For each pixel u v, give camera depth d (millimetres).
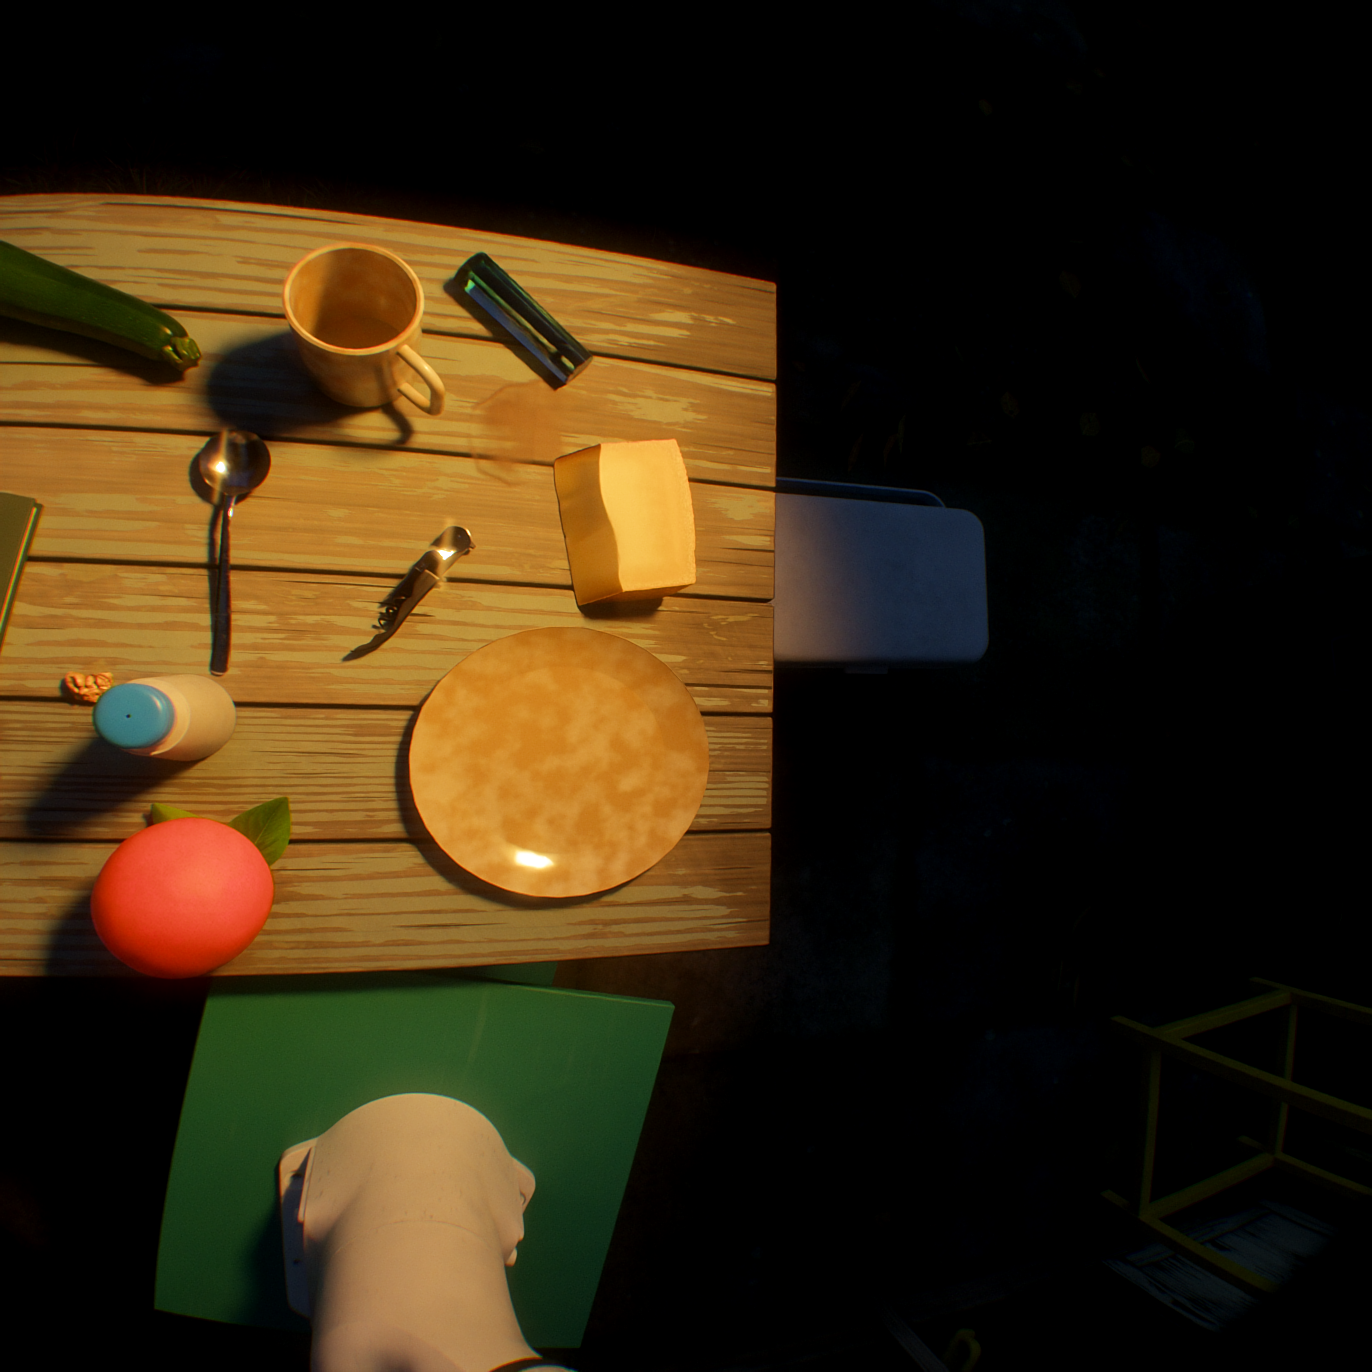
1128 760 1624
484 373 553
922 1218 1433
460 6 1233
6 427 457
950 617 1098
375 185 1206
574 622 565
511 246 562
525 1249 566
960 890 1481
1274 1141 1581
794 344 1419
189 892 393
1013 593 1547
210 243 498
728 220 1393
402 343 450
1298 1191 1588
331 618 516
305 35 1168
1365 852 1753
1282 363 1875
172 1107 1060
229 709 482
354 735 517
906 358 1492
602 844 558
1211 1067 1315
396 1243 391
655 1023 606
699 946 584
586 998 591
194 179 1117
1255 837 1745
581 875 547
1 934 444
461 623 541
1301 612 1376
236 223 503
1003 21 1658
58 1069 1014
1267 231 1911
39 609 461
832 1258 1372
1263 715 1478
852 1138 1392
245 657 499
